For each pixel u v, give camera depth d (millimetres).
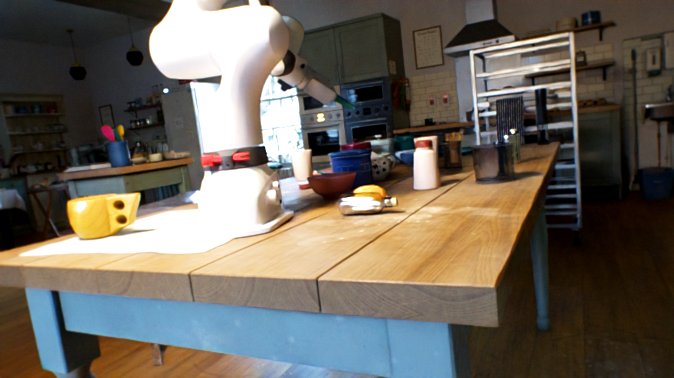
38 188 5361
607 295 2319
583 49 4854
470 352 1919
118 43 7843
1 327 2924
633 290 2343
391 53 5352
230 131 832
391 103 5290
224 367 2042
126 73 7882
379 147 2014
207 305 683
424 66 5619
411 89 5739
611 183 4443
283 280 518
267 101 6914
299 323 612
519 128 3122
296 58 1349
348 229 725
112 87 8092
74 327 845
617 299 2259
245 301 549
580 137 4497
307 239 689
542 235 1958
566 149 4569
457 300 432
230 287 555
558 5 4897
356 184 1204
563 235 3484
